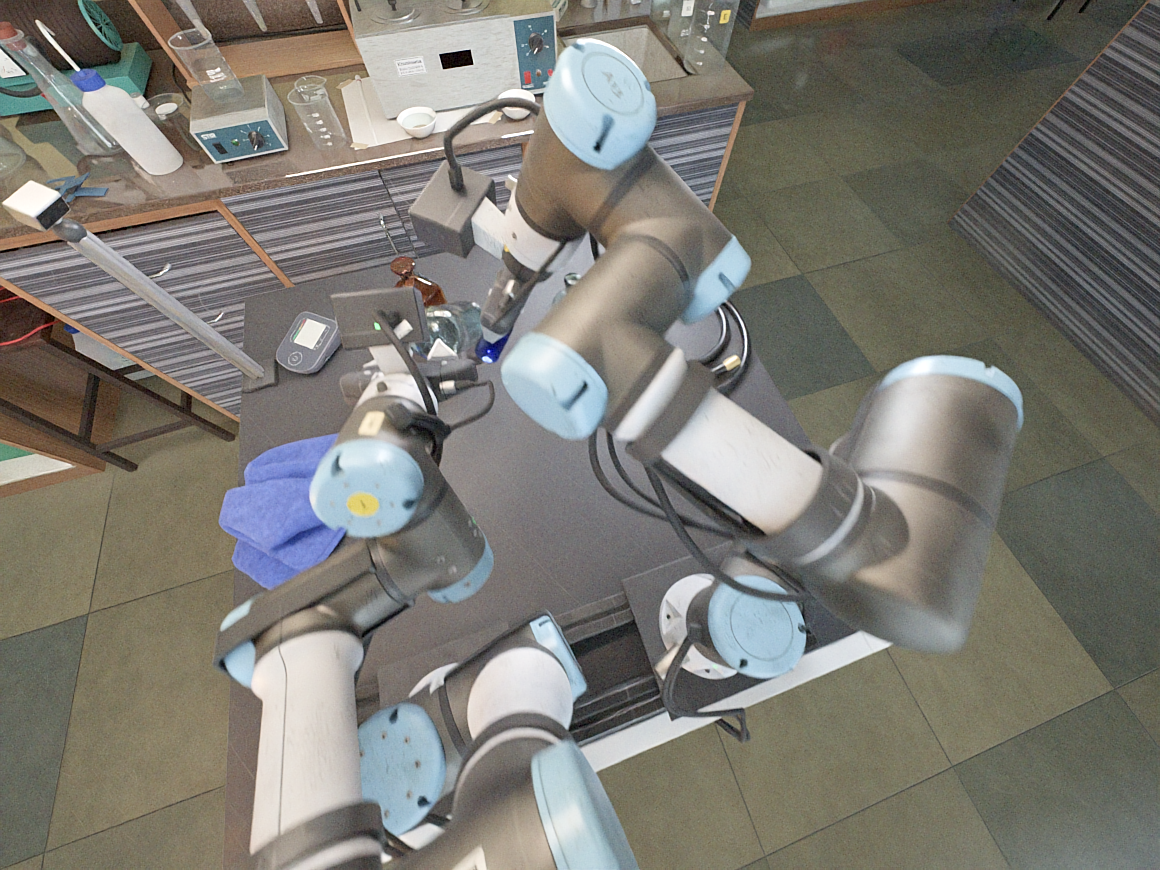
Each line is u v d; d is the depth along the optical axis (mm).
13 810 1106
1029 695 1233
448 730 361
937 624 191
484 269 933
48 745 1168
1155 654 1282
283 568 636
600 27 1195
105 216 837
